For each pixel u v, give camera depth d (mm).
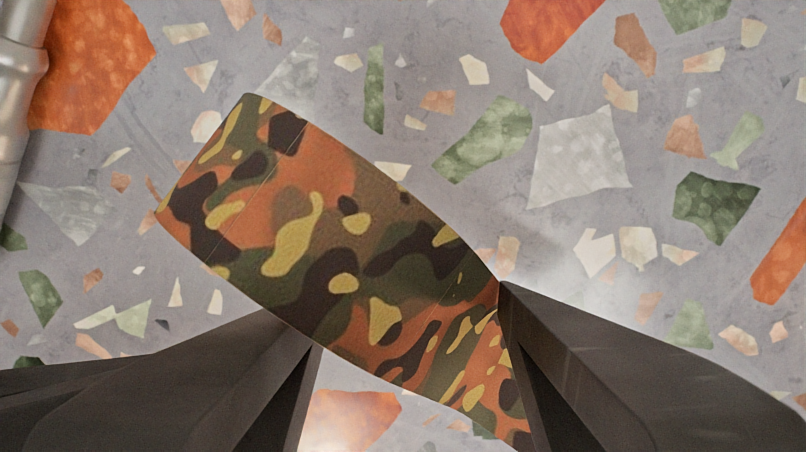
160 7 235
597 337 101
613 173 243
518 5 229
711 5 226
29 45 223
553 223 249
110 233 258
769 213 244
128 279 263
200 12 235
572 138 240
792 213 243
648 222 247
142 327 268
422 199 249
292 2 233
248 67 239
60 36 239
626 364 89
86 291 265
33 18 220
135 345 270
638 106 236
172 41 238
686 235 247
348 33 234
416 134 242
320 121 243
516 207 248
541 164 243
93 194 254
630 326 258
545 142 241
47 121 248
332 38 235
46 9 222
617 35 230
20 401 111
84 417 74
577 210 247
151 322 267
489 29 232
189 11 235
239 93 242
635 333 102
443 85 237
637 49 231
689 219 246
